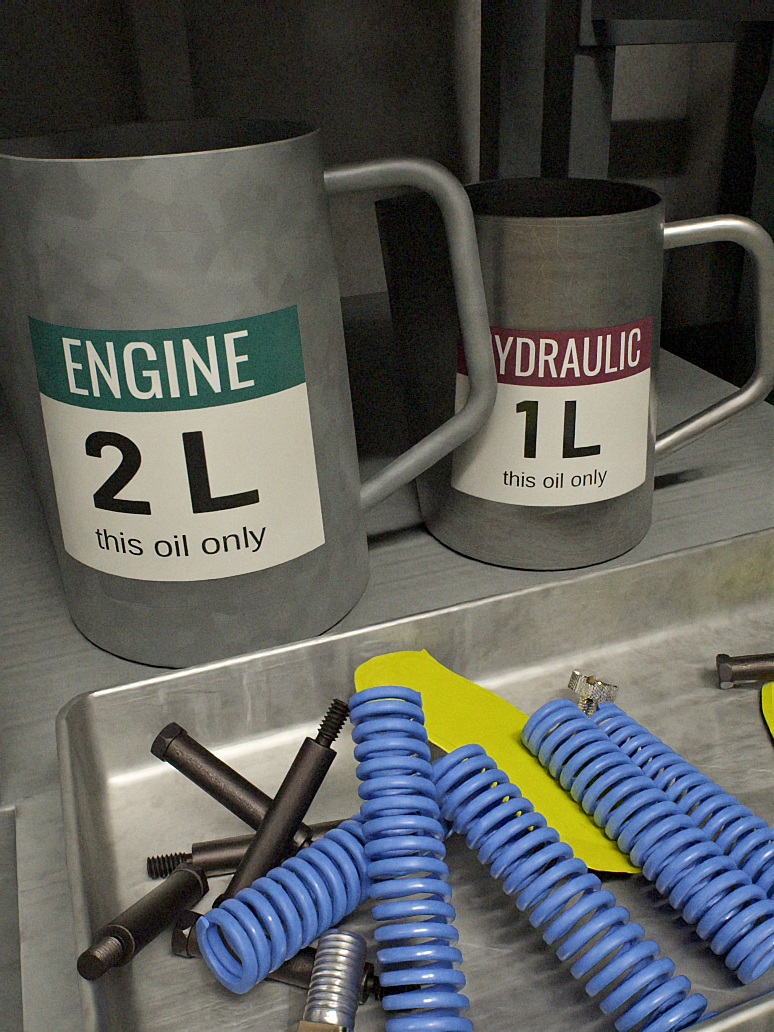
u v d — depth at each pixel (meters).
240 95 0.800
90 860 0.244
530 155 0.767
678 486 0.479
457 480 0.411
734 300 1.079
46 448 0.347
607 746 0.265
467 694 0.300
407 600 0.397
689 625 0.355
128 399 0.311
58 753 0.259
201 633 0.350
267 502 0.336
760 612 0.363
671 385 0.602
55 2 0.721
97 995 0.193
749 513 0.452
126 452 0.320
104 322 0.301
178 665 0.357
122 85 0.765
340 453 0.360
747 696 0.321
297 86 0.812
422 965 0.235
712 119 0.912
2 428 0.577
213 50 0.776
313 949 0.231
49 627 0.388
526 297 0.361
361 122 0.845
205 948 0.218
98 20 0.737
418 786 0.230
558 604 0.329
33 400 0.344
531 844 0.227
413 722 0.239
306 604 0.363
